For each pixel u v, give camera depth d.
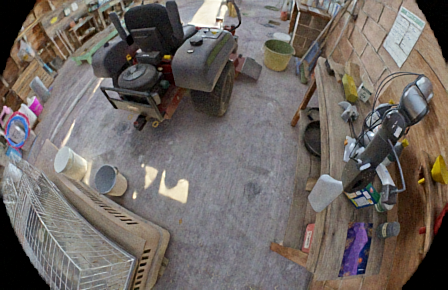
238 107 1.842
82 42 3.473
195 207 1.310
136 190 1.364
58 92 2.236
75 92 2.149
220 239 1.174
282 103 1.879
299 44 2.213
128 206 1.281
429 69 0.280
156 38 1.092
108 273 0.461
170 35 1.118
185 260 1.073
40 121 1.852
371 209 0.494
